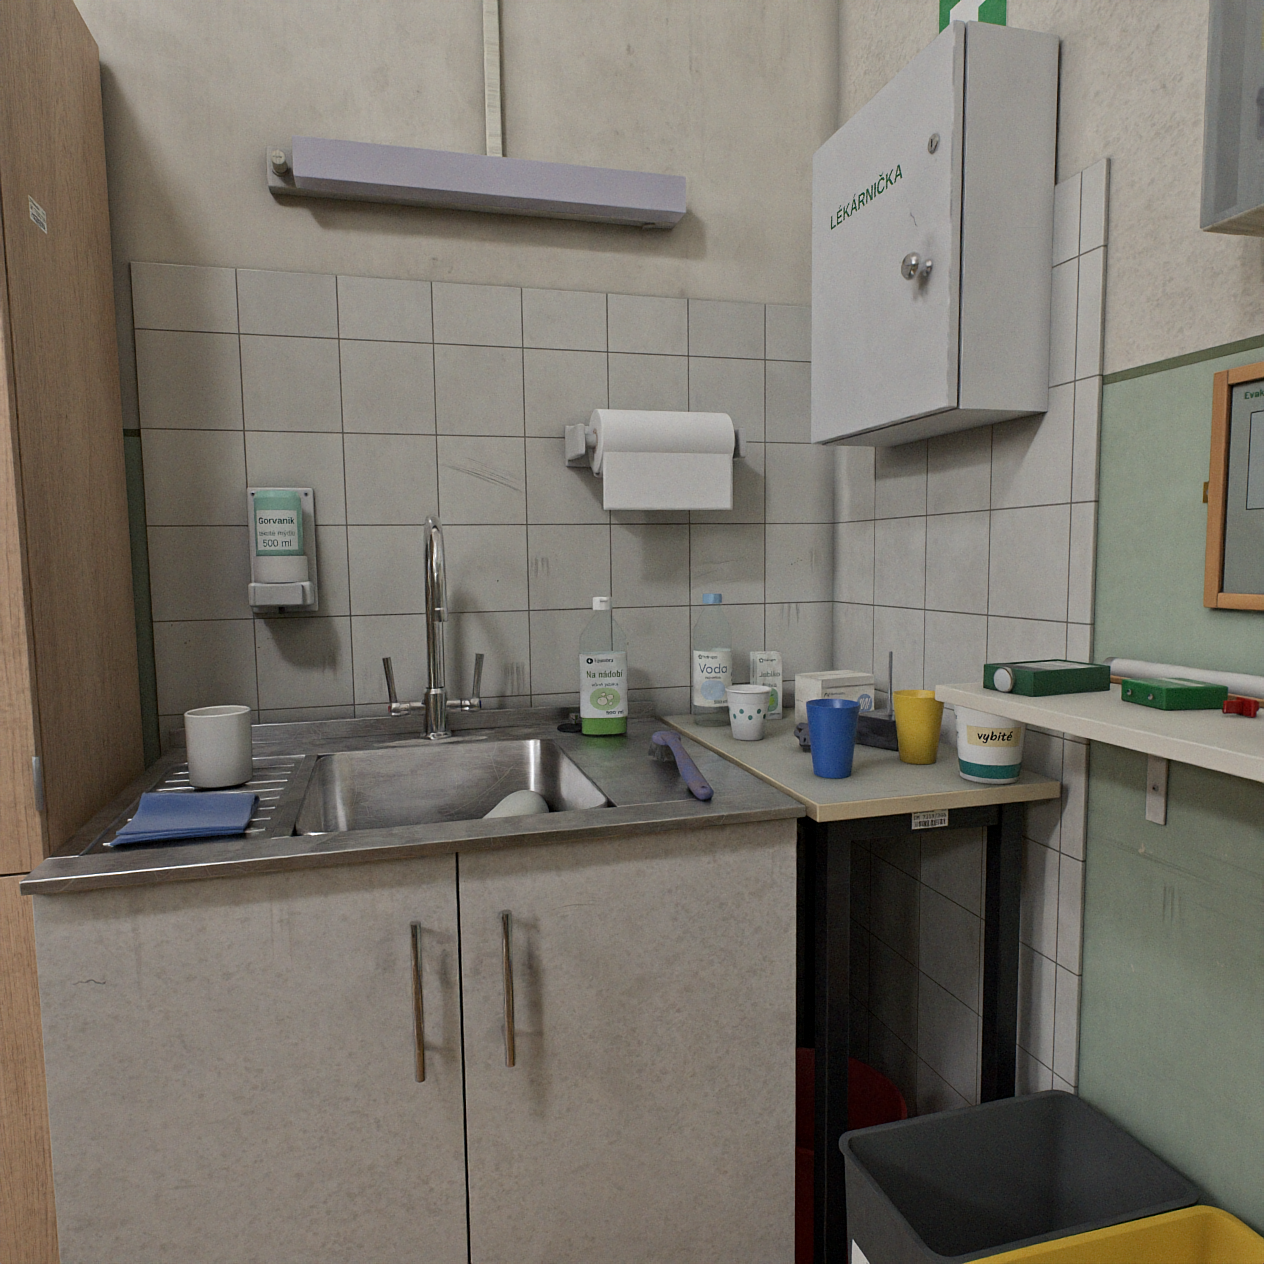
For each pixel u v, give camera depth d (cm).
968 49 104.4
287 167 134.0
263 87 134.8
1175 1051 97.6
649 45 149.9
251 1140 89.0
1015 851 112.1
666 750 123.1
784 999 104.0
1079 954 110.1
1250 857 88.2
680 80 151.8
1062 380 109.0
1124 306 100.5
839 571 164.1
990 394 109.1
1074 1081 111.6
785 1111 105.3
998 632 122.1
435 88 141.4
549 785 137.3
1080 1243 85.3
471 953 93.5
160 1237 87.5
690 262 155.0
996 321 108.5
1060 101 108.7
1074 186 106.0
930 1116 104.7
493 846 91.1
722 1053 102.4
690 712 161.3
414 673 147.5
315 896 88.7
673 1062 100.8
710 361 156.7
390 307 141.6
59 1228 84.9
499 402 147.5
